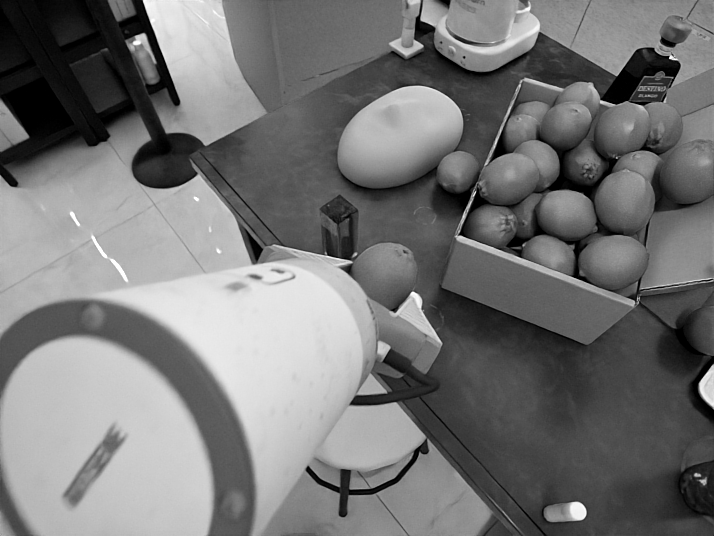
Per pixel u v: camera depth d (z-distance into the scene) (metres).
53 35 1.623
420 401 0.519
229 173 0.699
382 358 0.257
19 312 1.498
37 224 1.693
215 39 2.328
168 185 1.780
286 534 0.648
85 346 0.097
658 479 0.475
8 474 0.107
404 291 0.397
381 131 0.660
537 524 0.453
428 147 0.671
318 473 1.253
